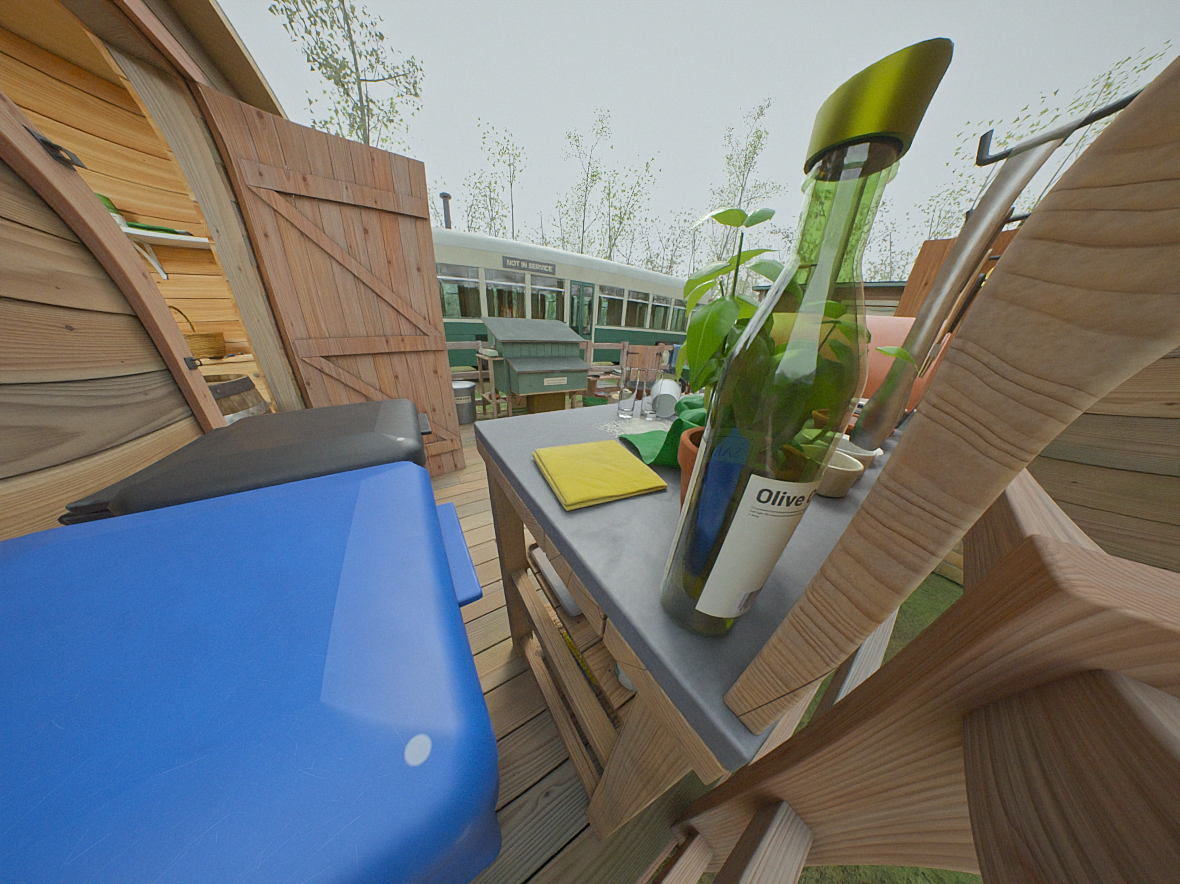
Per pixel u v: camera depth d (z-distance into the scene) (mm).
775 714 112
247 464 402
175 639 154
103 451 409
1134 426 811
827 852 248
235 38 917
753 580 142
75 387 392
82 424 389
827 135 77
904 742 181
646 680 183
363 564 235
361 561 238
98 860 91
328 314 1293
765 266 145
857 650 457
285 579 209
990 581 168
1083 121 159
